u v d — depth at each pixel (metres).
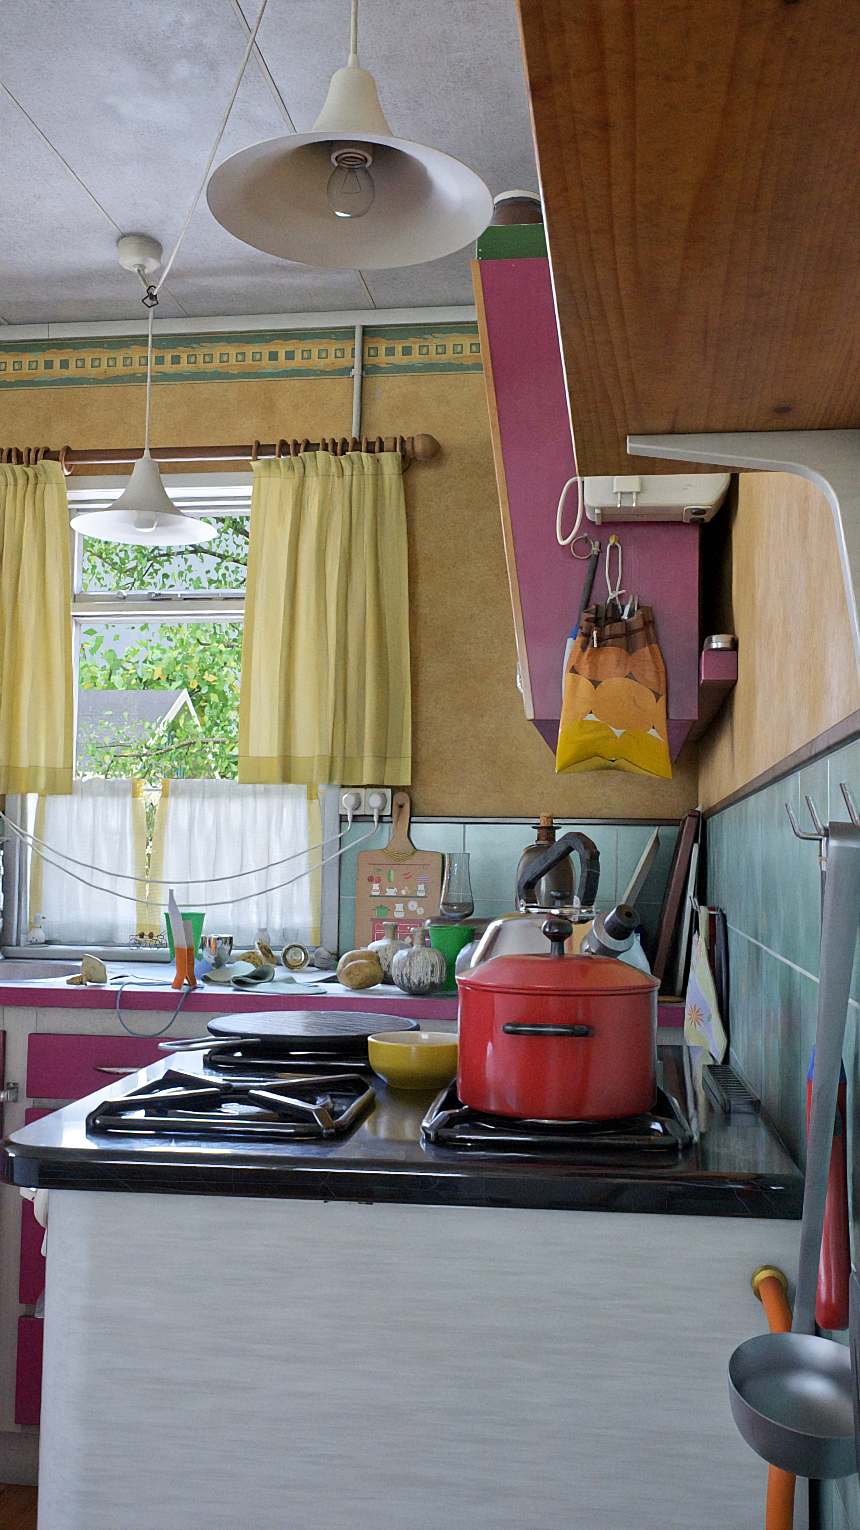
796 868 1.056
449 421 2.807
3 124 2.138
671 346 0.622
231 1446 0.948
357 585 2.725
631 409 0.709
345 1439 0.941
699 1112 1.146
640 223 0.502
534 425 1.868
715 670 1.729
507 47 1.914
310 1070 1.340
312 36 1.895
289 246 1.354
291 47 1.922
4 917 2.852
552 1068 0.991
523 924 1.376
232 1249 0.958
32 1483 2.228
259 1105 1.088
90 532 2.563
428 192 1.281
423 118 2.101
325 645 2.695
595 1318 0.930
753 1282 0.913
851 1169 0.791
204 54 1.941
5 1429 2.212
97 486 2.890
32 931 2.841
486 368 1.883
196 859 2.858
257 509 2.744
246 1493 0.945
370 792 2.744
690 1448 0.918
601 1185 0.926
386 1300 0.945
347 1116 1.053
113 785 2.876
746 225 0.503
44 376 2.941
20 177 2.305
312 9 1.835
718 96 0.418
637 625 1.765
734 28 0.384
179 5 1.830
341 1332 0.946
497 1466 0.930
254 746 2.731
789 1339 0.703
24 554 2.808
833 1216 0.756
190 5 1.830
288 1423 0.945
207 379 2.888
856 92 0.415
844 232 0.507
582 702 1.760
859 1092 0.765
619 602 1.820
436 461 2.805
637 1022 1.015
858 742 0.775
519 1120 1.101
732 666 1.726
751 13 0.377
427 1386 0.938
